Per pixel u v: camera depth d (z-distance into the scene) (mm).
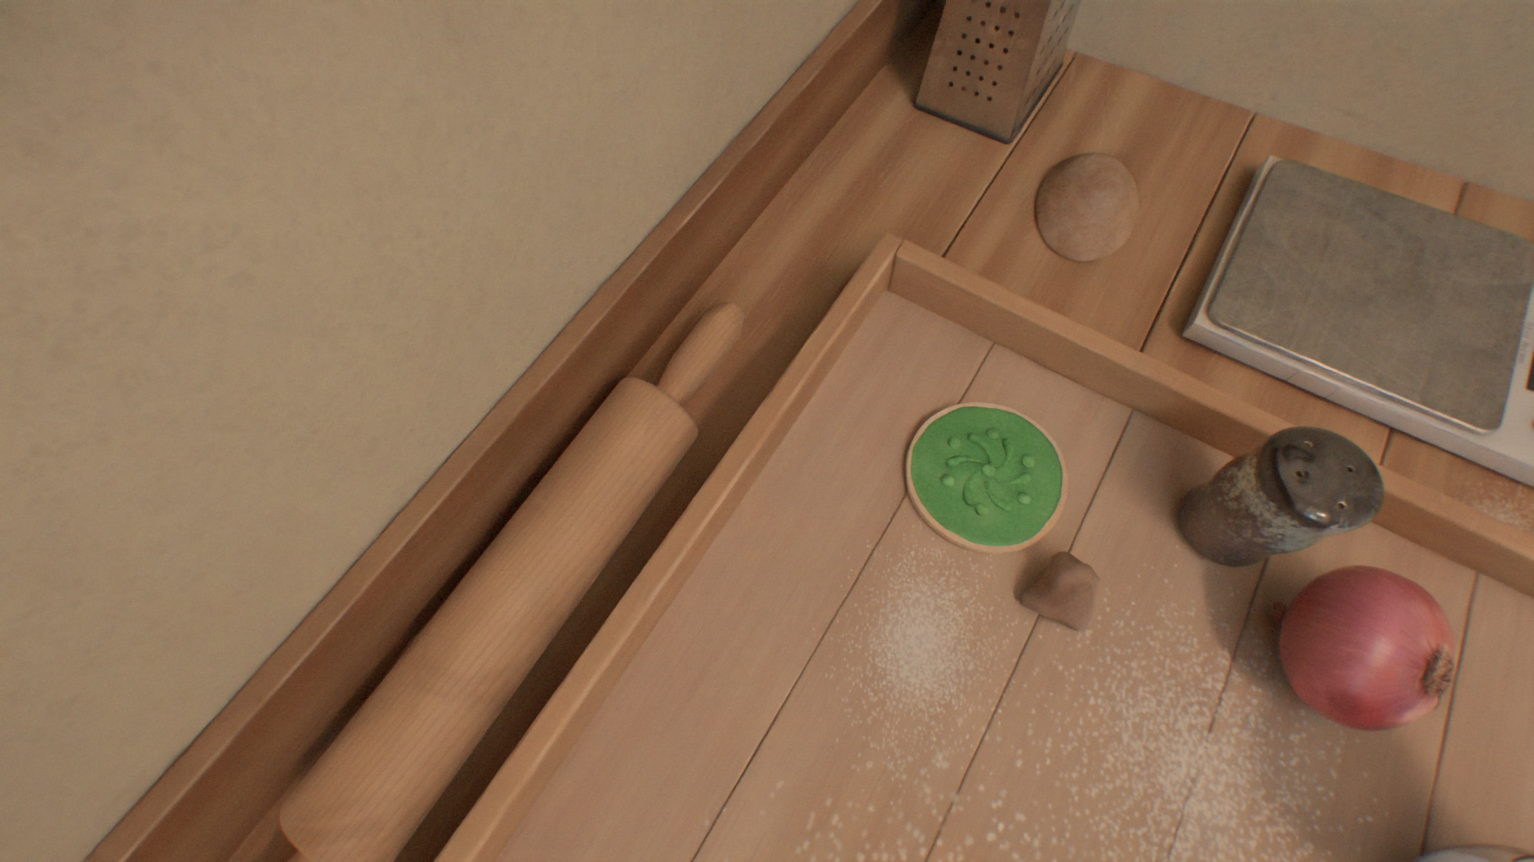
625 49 318
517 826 317
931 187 511
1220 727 330
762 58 427
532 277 340
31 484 196
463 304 308
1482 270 434
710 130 416
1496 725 328
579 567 350
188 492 238
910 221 497
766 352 452
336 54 210
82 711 245
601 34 300
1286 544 316
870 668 347
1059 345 397
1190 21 515
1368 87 488
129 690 257
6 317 174
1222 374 435
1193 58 533
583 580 354
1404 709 292
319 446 277
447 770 318
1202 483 366
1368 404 407
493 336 336
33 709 230
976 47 485
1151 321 454
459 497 350
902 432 404
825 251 488
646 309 424
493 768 348
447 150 261
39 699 230
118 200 181
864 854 311
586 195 345
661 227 411
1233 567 363
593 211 356
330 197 230
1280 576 361
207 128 190
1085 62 566
